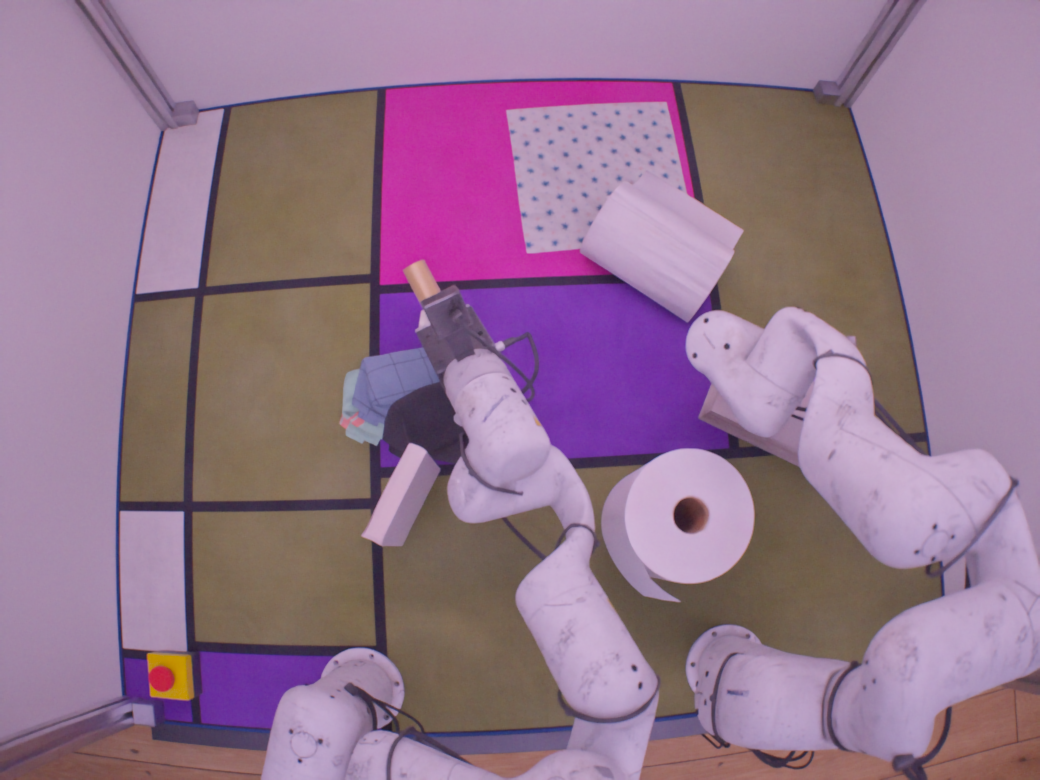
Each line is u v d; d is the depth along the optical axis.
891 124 1.064
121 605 0.946
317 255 1.093
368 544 0.984
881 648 0.425
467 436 0.787
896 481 0.461
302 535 0.984
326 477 1.006
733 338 0.719
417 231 1.106
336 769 0.637
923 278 1.032
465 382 0.748
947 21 0.839
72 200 0.866
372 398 0.993
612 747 0.640
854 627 0.964
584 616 0.624
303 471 1.008
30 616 0.716
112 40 0.884
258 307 1.069
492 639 0.955
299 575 0.970
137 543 0.971
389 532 0.829
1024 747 1.670
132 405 1.025
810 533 1.000
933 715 0.397
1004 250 0.808
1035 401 0.763
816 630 0.963
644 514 0.803
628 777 0.617
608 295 1.086
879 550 0.462
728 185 1.143
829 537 0.999
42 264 0.797
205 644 0.938
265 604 0.957
